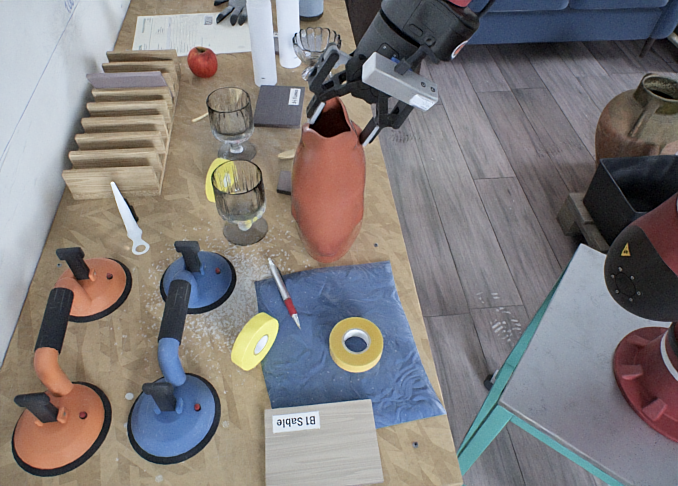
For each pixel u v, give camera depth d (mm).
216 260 767
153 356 688
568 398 803
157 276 775
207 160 952
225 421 633
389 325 727
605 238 1758
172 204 875
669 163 1796
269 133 1010
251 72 1152
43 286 757
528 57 2835
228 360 687
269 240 828
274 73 1101
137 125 942
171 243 818
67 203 870
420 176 2167
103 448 608
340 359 669
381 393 660
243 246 818
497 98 2565
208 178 824
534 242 1940
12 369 670
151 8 1338
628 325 894
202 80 1125
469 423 1475
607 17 2598
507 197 2097
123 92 992
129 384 661
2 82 723
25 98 784
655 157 1767
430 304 1742
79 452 592
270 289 762
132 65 1052
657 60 2851
